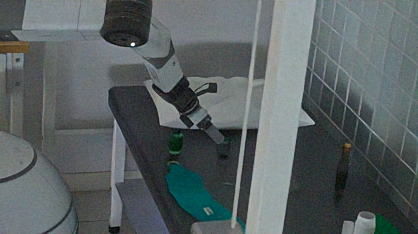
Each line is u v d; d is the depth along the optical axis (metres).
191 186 2.652
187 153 2.847
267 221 1.294
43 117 3.390
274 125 1.229
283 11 1.167
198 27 3.565
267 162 1.251
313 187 2.735
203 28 3.573
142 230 3.084
